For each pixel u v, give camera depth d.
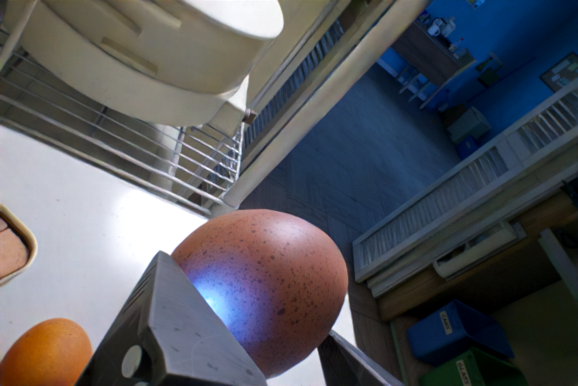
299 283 0.127
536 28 5.565
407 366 1.955
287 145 0.494
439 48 4.996
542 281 2.113
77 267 0.307
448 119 6.039
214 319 0.097
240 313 0.118
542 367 2.022
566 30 5.493
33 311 0.272
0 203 0.275
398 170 3.708
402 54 5.026
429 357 2.018
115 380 0.084
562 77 5.192
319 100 0.457
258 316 0.119
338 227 2.432
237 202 0.559
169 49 0.466
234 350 0.087
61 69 0.478
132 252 0.343
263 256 0.125
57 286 0.290
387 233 2.179
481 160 1.910
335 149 3.094
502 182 1.732
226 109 0.612
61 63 0.474
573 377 1.918
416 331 2.067
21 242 0.273
